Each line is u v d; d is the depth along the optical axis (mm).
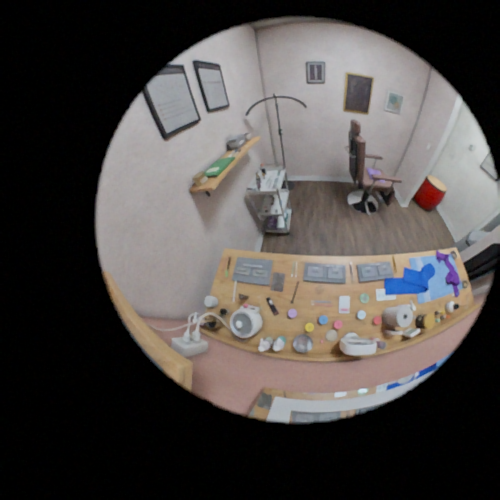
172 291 378
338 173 2242
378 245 1467
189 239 537
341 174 2252
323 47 653
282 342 344
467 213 1041
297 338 398
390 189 1318
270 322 450
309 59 807
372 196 2054
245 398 90
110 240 136
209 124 559
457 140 977
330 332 406
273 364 262
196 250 585
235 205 1019
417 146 1288
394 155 1724
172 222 429
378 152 1759
